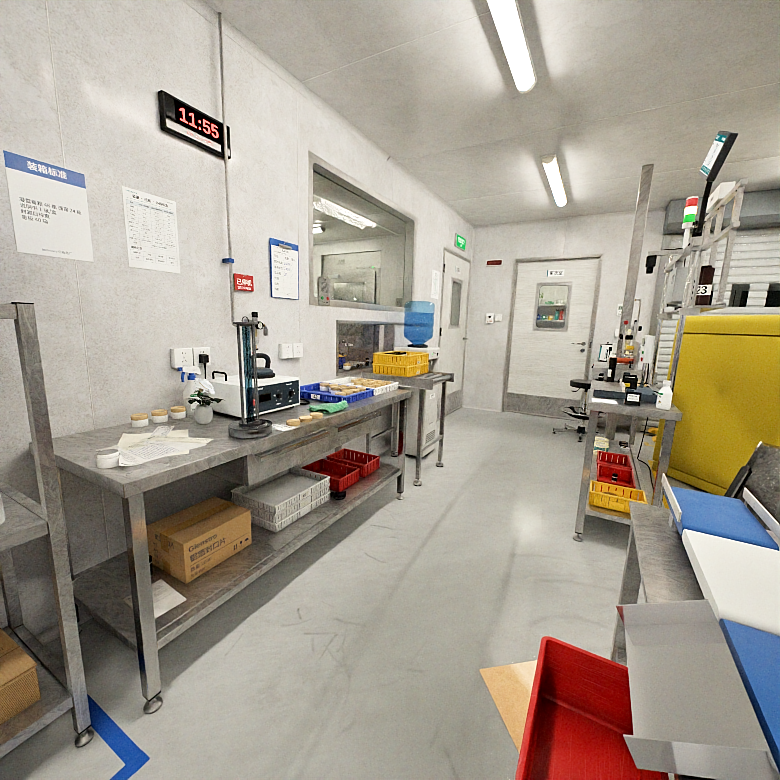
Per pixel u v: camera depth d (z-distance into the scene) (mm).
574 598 1658
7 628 1210
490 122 2450
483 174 3294
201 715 1124
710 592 633
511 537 2123
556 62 1880
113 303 1444
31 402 859
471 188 3638
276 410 1804
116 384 1485
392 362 2780
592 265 4515
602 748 648
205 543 1414
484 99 2204
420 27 1683
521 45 1725
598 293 4467
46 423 887
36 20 1172
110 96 1361
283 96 2041
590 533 2189
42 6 1180
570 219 4502
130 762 1000
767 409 2431
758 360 2479
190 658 1311
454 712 1154
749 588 641
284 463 1493
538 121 2422
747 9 1540
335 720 1121
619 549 2038
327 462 2390
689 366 2913
